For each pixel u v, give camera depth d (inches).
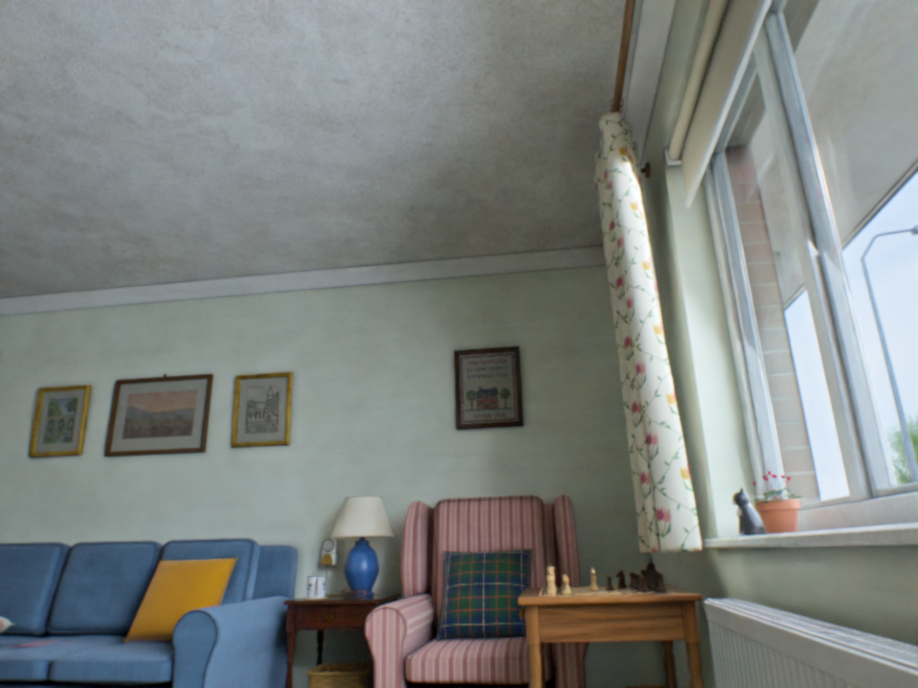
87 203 114.83
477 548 112.52
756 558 56.94
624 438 126.45
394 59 83.60
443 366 136.42
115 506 136.66
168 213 119.11
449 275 142.43
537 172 109.70
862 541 34.25
